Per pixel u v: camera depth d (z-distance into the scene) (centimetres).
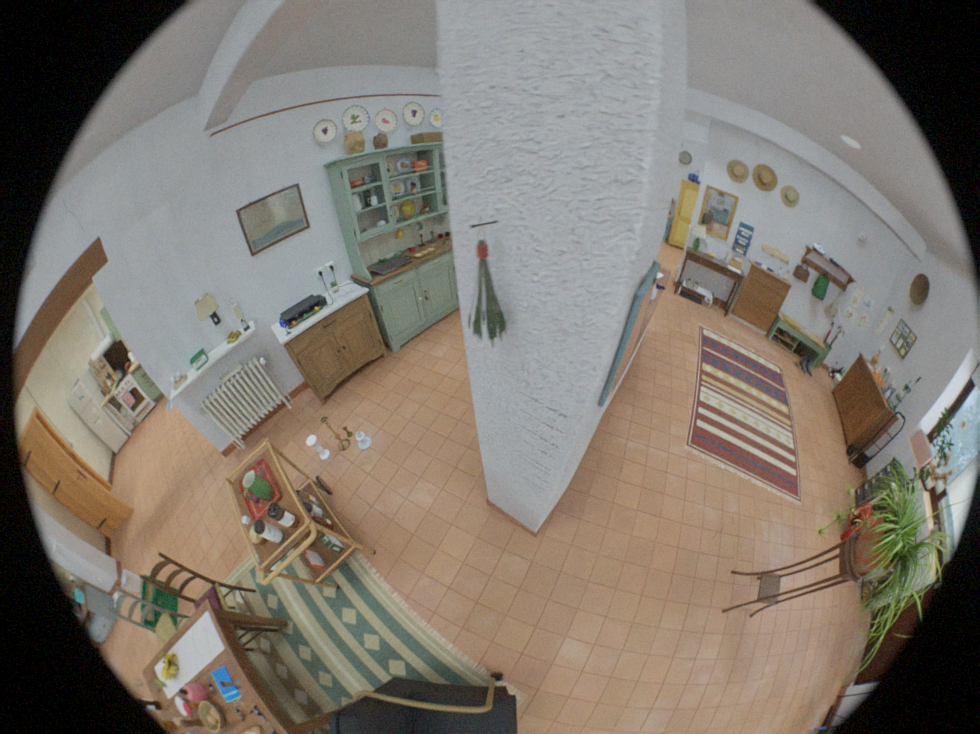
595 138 26.8
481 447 118.9
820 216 164.6
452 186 46.3
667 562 138.5
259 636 83.9
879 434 107.3
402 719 49.1
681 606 113.5
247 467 114.4
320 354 220.0
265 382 205.1
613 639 107.3
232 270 146.7
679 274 402.4
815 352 259.8
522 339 61.5
